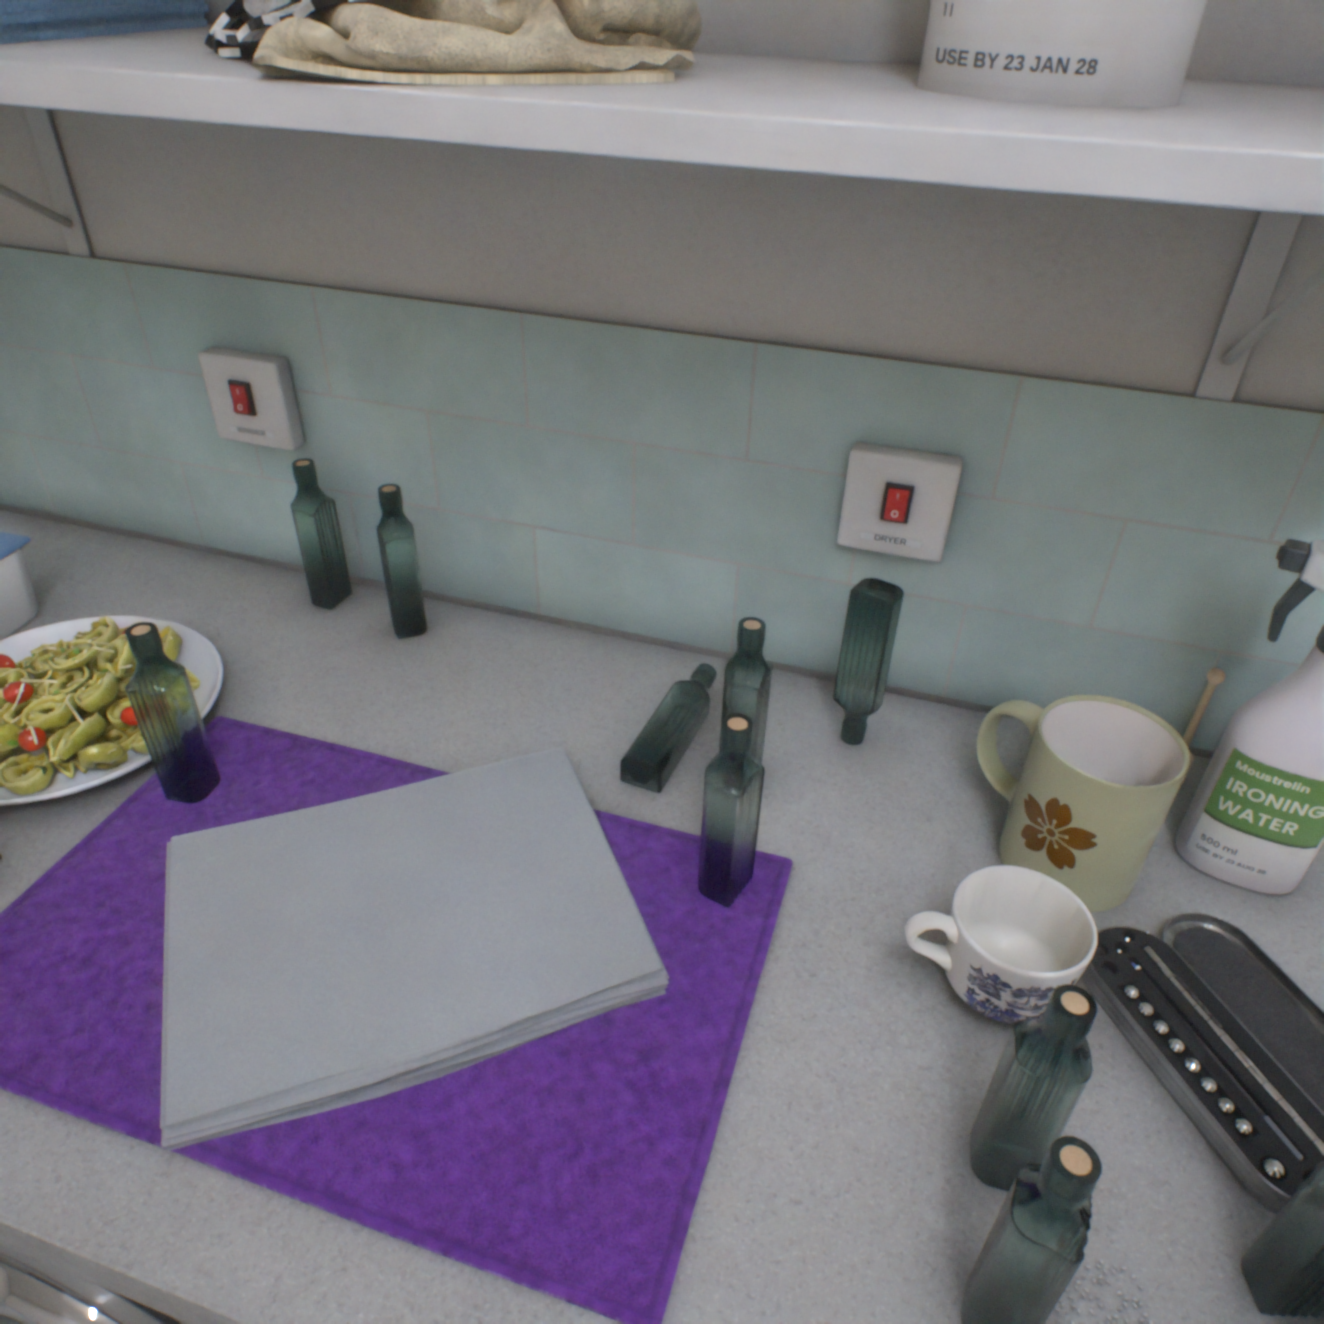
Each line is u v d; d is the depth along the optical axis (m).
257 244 0.867
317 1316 0.488
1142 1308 0.499
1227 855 0.716
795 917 0.694
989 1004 0.606
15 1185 0.535
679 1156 0.552
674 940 0.671
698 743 0.843
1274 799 0.676
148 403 0.999
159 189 0.867
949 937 0.610
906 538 0.800
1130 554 0.773
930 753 0.839
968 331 0.725
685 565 0.907
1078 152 0.407
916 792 0.800
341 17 0.494
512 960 0.630
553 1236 0.516
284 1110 0.556
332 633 0.962
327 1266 0.506
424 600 1.014
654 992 0.635
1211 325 0.674
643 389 0.823
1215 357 0.680
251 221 0.856
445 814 0.733
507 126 0.472
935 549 0.798
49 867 0.716
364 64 0.487
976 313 0.716
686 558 0.903
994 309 0.711
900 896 0.712
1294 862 0.698
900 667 0.897
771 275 0.746
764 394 0.792
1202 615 0.782
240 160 0.828
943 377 0.742
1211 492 0.728
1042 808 0.679
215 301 0.906
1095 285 0.682
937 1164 0.556
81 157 0.873
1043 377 0.722
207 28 0.738
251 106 0.506
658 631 0.960
